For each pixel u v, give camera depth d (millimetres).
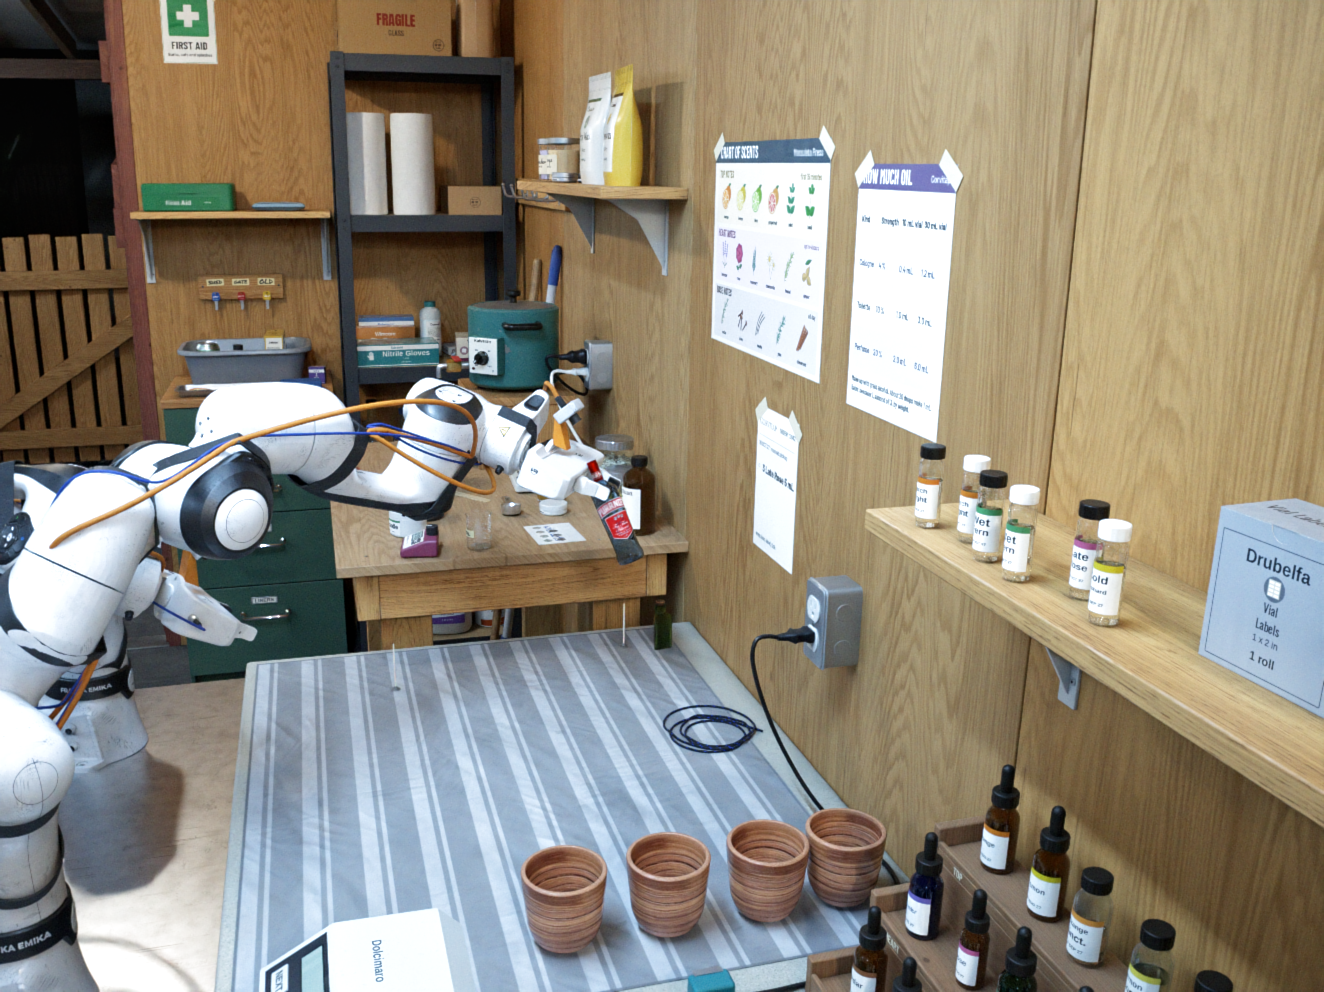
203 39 3355
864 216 1327
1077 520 986
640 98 2167
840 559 1451
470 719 1680
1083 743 996
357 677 1810
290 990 941
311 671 1827
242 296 3549
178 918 1429
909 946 1044
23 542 1350
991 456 1108
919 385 1231
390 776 1517
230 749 1852
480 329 2495
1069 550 933
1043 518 1019
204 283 3521
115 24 3279
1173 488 870
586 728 1660
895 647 1323
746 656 1802
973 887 1043
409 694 1755
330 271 3628
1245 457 798
